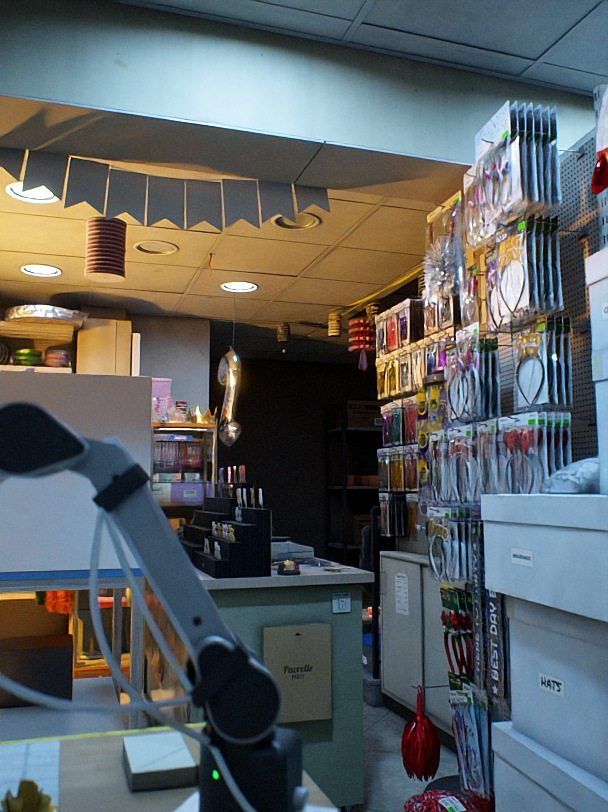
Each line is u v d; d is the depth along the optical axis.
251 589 2.614
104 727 2.985
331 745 2.642
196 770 0.764
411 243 3.867
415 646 3.676
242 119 1.998
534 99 2.322
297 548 3.262
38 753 0.846
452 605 2.309
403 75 2.177
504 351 2.432
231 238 3.783
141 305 5.150
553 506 1.406
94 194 2.173
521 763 1.507
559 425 1.840
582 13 1.980
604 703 1.311
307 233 3.711
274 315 5.465
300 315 5.472
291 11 1.969
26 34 1.839
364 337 5.041
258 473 7.144
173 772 0.756
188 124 1.960
